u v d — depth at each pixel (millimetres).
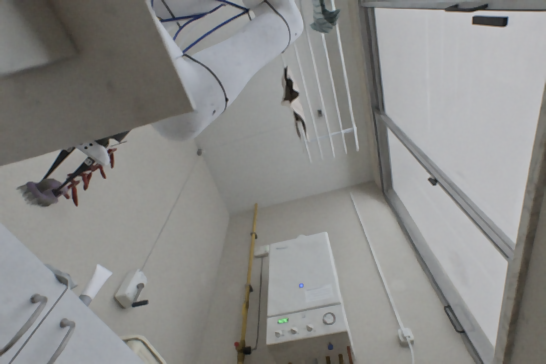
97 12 316
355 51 2221
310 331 1434
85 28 324
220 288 2240
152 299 1529
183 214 2081
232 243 2650
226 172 2779
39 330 644
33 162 1079
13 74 314
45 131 385
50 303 680
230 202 2959
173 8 678
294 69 2303
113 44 332
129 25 323
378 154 2458
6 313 593
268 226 2709
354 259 2111
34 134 387
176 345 1630
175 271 1803
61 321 692
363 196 2681
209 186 2689
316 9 1490
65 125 381
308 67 2296
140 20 320
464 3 830
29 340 621
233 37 645
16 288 620
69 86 356
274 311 1580
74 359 703
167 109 372
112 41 331
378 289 1857
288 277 1748
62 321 693
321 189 2891
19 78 351
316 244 1911
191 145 2519
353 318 1745
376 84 2106
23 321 618
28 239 994
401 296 1775
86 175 1218
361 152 2687
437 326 1576
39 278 669
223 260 2494
